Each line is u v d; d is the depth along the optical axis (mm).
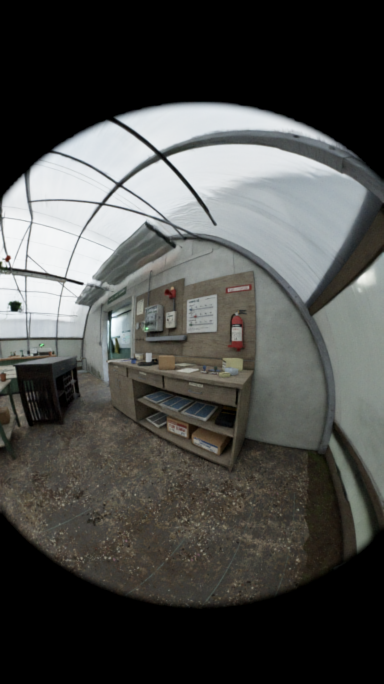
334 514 278
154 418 1651
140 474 844
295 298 1015
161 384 1224
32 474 383
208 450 1106
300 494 562
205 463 1035
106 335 3483
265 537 326
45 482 404
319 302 701
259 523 433
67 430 1143
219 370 1214
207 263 1516
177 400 1565
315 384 1007
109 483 677
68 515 277
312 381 1022
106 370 3531
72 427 1232
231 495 688
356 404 523
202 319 1571
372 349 341
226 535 386
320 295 651
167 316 1817
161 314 1887
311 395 1027
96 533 258
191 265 1643
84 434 1179
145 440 1314
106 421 1563
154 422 1554
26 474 339
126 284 2564
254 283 1251
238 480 823
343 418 686
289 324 1113
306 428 1040
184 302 1712
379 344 288
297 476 737
